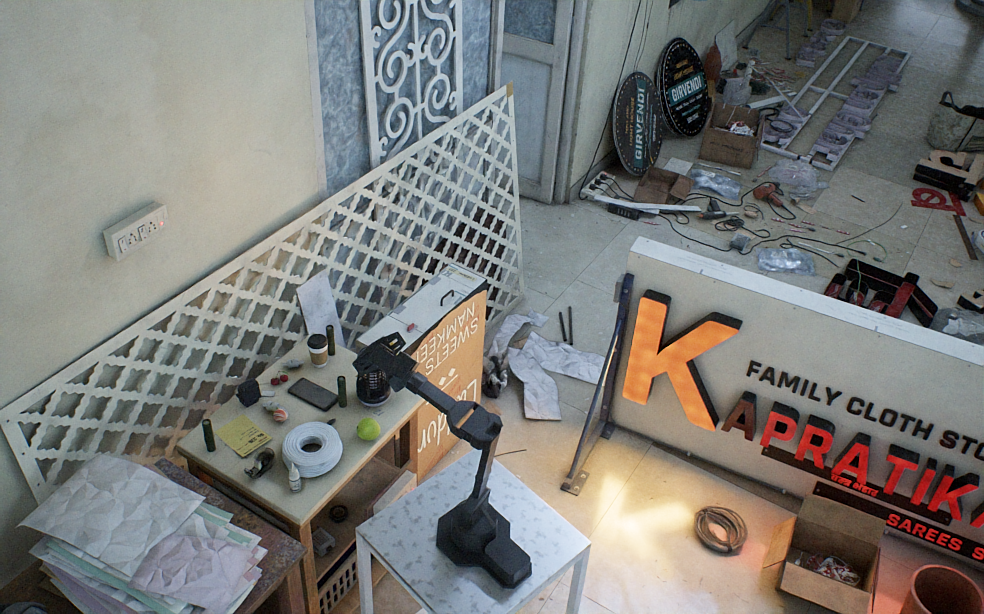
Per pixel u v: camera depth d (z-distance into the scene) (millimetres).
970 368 3093
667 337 3612
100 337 2626
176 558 2289
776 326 3354
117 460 2542
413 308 3369
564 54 4741
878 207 5472
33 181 2250
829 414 3457
